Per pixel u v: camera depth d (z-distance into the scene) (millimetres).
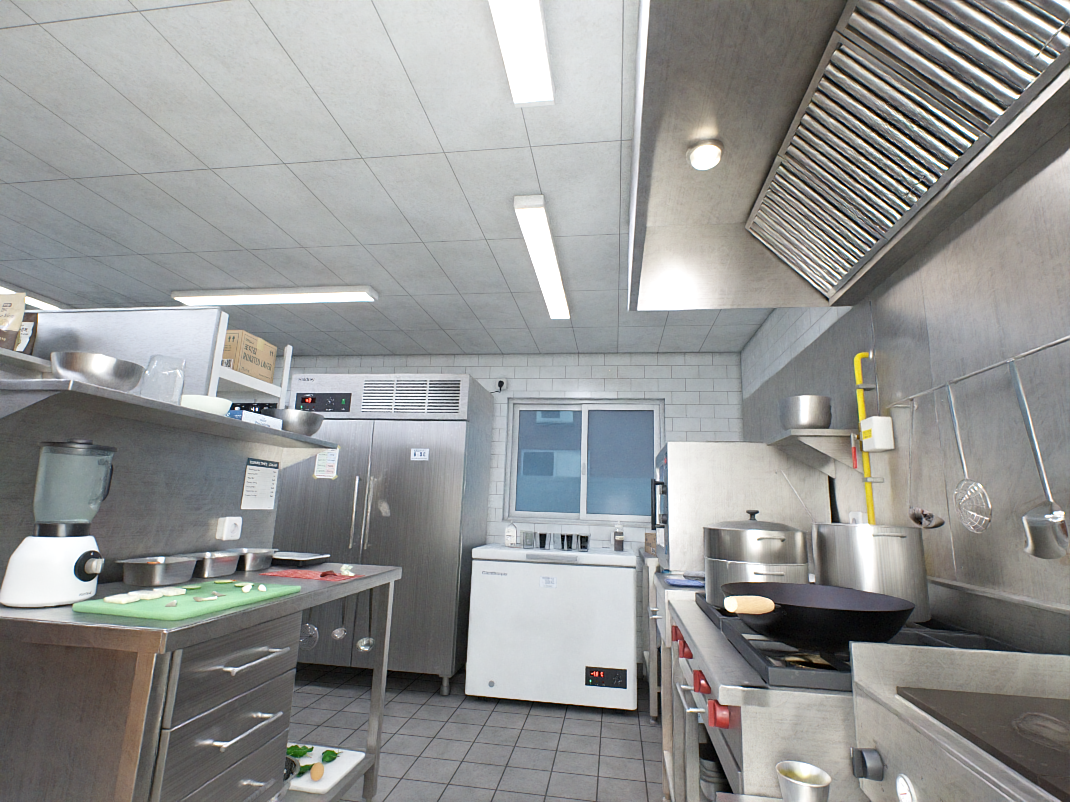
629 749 2500
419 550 3214
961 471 1392
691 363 3938
